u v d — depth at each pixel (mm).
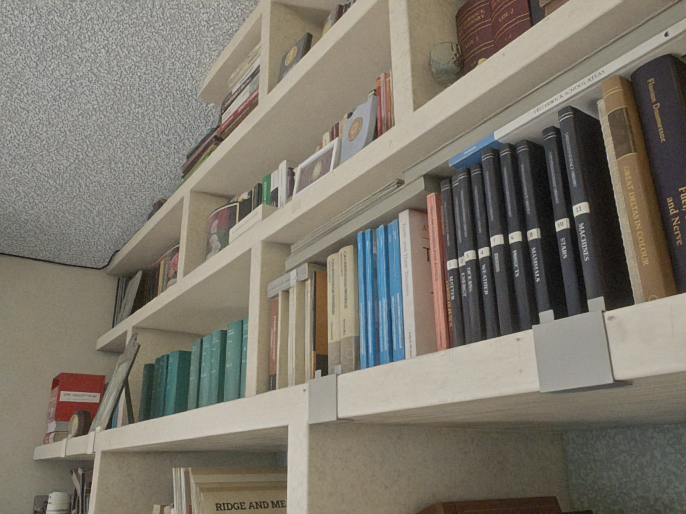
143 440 1116
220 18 1614
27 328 2180
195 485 1102
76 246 2253
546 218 686
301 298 1067
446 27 988
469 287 726
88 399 2034
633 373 365
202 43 1664
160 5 1550
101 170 1972
